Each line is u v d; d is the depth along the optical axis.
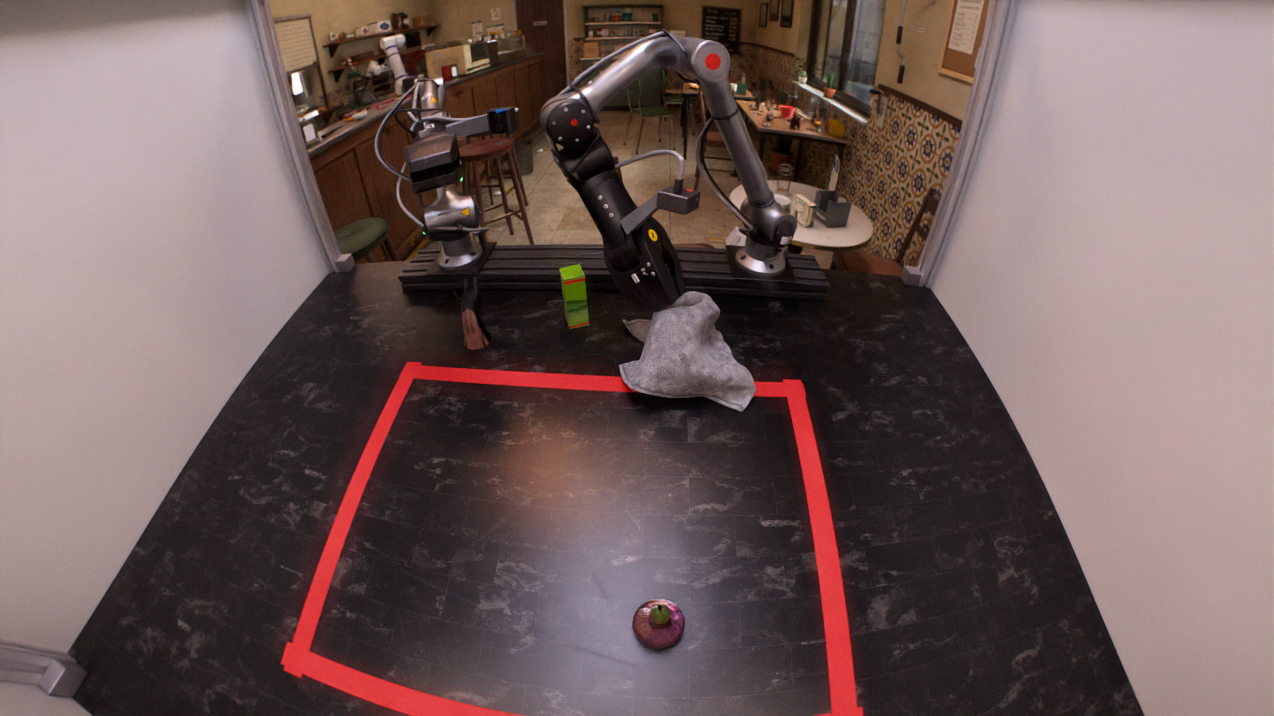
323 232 0.874
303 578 0.401
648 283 0.613
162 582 0.334
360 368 0.698
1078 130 0.389
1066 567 0.376
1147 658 0.227
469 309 0.705
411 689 0.327
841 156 2.647
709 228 2.976
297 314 0.828
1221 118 0.183
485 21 5.305
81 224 0.290
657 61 0.519
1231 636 0.152
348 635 0.359
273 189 0.705
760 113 2.949
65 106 0.233
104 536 0.311
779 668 0.362
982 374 0.683
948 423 0.601
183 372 0.503
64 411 0.277
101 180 0.308
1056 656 0.292
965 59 1.232
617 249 0.607
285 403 0.624
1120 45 0.277
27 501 0.216
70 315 0.287
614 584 0.446
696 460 0.576
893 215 2.137
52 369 0.263
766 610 0.416
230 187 0.577
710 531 0.497
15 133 0.185
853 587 0.424
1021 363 0.578
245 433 0.564
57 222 0.256
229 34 0.461
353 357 0.720
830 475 0.548
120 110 0.310
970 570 0.411
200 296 0.539
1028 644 0.315
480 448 0.584
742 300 0.844
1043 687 0.271
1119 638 0.271
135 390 0.398
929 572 0.422
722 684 0.354
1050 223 0.488
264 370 0.686
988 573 0.402
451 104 2.837
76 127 0.254
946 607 0.381
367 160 1.990
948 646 0.343
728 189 3.551
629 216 0.565
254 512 0.457
